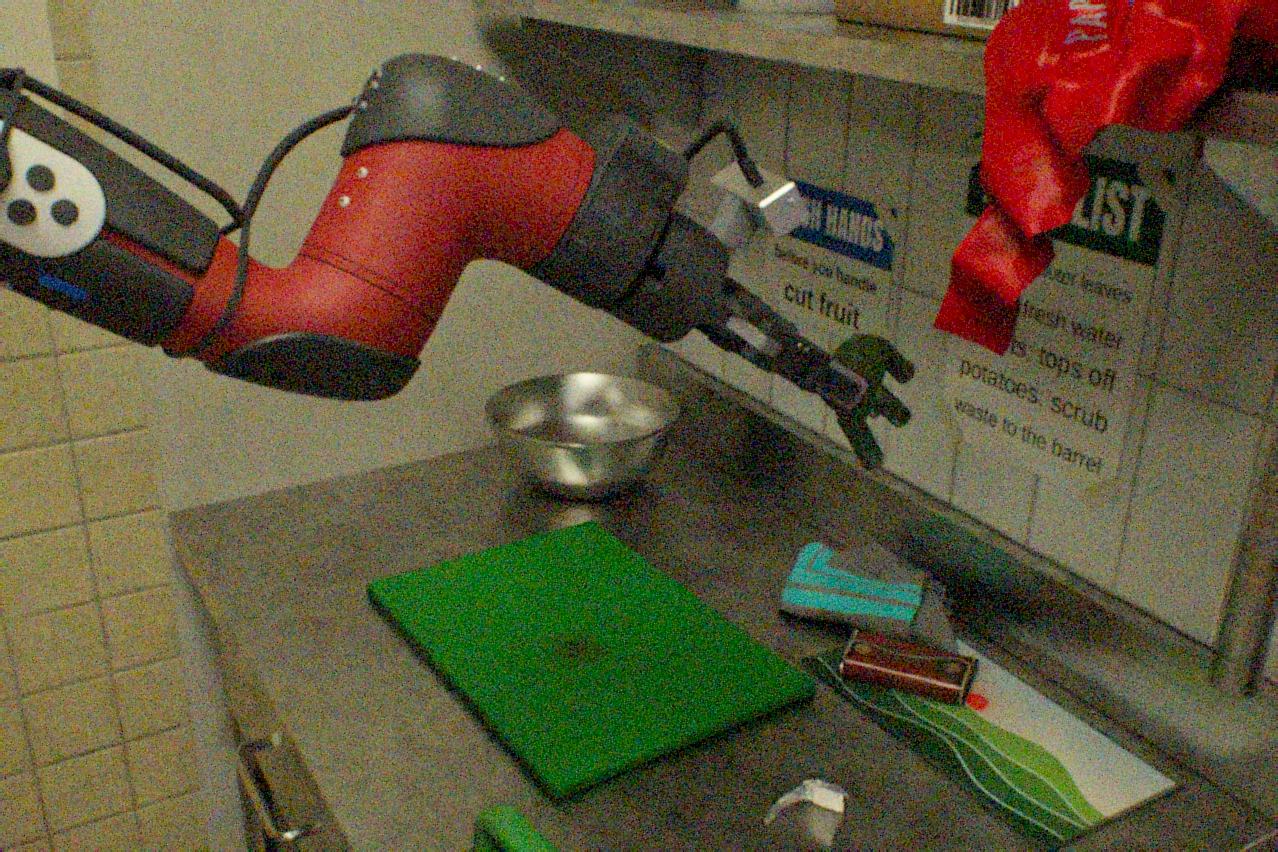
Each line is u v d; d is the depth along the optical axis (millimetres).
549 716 1058
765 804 979
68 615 1430
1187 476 999
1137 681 1056
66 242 584
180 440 1431
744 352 733
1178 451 1002
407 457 1590
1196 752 1017
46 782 1487
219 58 1311
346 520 1418
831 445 1382
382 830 945
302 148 1387
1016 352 1129
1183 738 1026
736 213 755
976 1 848
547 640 1167
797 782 1004
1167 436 1008
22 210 572
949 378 1210
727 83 1436
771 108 1374
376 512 1438
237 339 633
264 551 1348
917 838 945
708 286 742
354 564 1324
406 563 1328
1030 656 1160
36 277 593
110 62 1260
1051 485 1125
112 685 1487
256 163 1367
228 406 1446
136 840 1575
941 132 1161
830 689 1124
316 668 1144
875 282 1277
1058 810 973
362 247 656
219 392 1435
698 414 1588
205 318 623
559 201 695
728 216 762
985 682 1134
